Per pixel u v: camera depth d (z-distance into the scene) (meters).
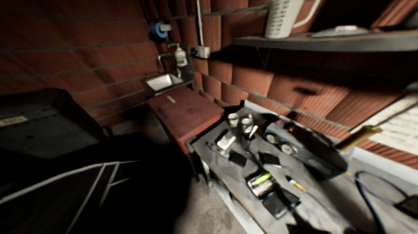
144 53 1.912
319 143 0.544
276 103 0.784
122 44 1.699
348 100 0.528
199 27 0.987
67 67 1.501
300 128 0.618
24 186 1.480
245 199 0.477
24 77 1.385
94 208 0.628
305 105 0.655
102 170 0.775
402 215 0.449
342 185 0.505
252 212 0.446
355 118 0.542
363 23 0.426
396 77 0.435
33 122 1.147
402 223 0.436
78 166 1.592
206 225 1.046
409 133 0.474
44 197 0.699
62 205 0.658
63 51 1.436
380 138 0.523
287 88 0.682
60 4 1.318
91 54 1.563
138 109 2.274
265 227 0.416
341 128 0.593
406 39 0.281
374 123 0.511
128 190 0.672
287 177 0.531
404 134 0.481
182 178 1.359
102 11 1.477
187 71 1.519
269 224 0.421
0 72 1.314
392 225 0.430
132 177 0.717
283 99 0.731
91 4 1.415
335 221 0.428
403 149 0.503
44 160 1.529
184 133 0.749
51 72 1.456
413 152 0.493
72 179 0.754
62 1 1.318
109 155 1.678
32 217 0.641
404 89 0.344
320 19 0.480
